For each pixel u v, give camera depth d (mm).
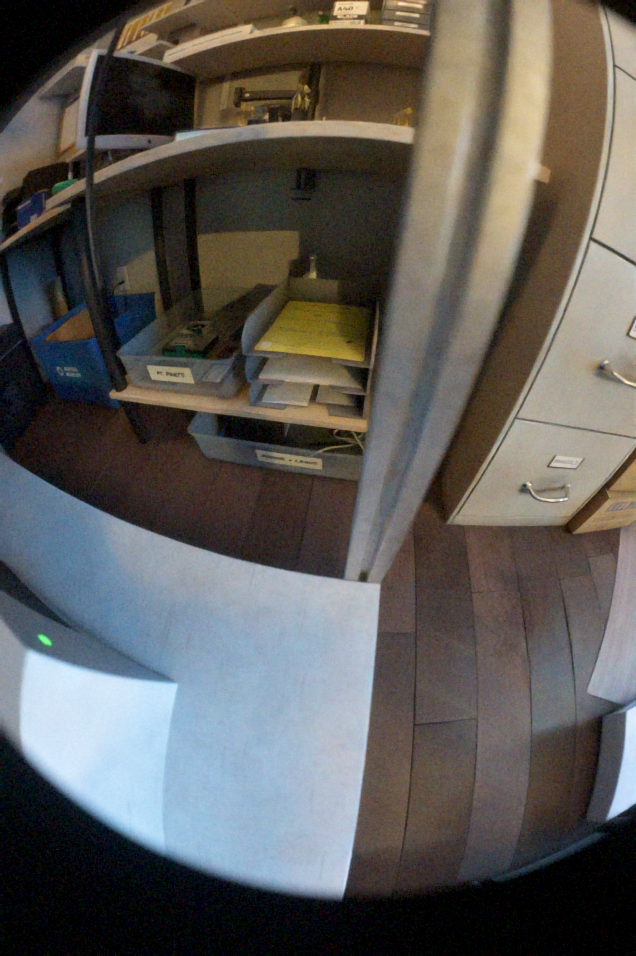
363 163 517
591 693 342
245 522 640
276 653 274
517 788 194
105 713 86
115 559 306
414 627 507
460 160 81
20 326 619
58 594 227
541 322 373
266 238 878
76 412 795
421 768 273
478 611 535
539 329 379
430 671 437
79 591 248
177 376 602
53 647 83
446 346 139
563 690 369
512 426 475
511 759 262
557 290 329
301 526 655
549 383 411
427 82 58
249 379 596
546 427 471
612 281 287
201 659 246
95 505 571
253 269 955
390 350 140
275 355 553
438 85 58
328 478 766
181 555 342
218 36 202
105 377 741
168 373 596
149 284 968
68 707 53
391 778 256
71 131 341
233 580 334
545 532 692
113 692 108
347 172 723
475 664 445
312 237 878
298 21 252
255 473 747
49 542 277
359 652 289
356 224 844
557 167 272
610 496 572
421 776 257
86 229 347
